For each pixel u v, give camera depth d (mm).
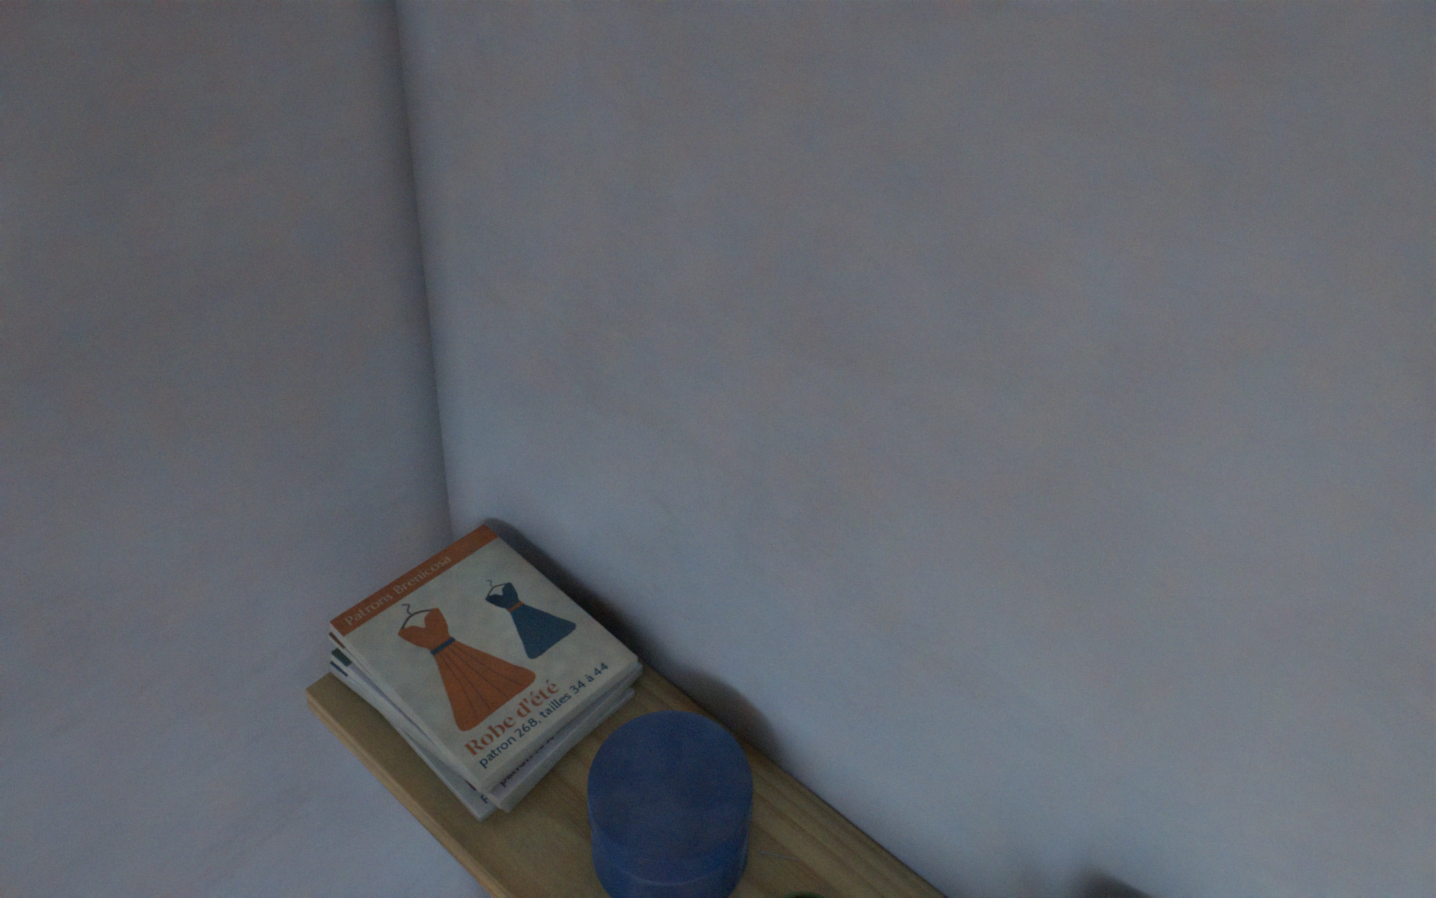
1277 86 522
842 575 823
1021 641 734
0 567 839
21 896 936
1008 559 718
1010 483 697
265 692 1066
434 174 991
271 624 1047
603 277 887
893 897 862
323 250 965
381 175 987
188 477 934
